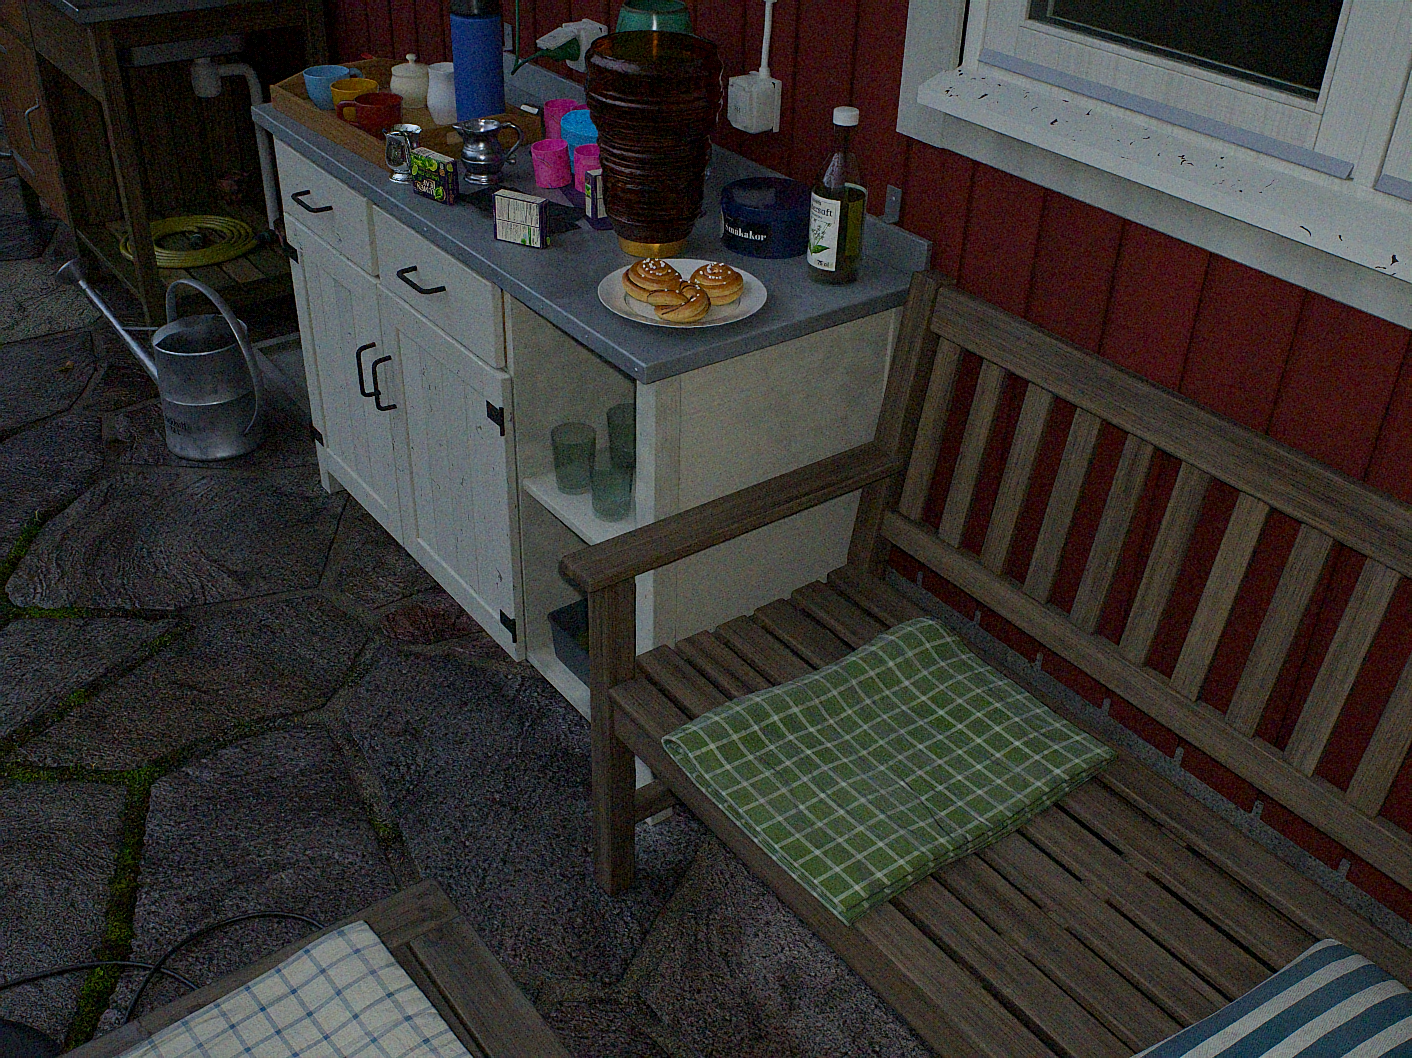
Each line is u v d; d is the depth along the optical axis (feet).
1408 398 5.030
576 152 7.545
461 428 7.835
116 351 12.125
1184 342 5.740
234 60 13.147
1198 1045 4.684
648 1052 6.388
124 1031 4.620
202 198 13.586
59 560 9.479
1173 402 5.606
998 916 5.355
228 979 4.810
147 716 8.187
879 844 5.508
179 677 8.490
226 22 10.979
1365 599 5.139
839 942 5.454
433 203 7.442
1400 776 5.548
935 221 6.679
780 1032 6.492
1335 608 5.554
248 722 8.174
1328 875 6.013
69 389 11.526
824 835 5.543
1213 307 5.576
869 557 7.149
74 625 8.877
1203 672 5.748
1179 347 5.768
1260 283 5.371
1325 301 5.173
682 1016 6.550
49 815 7.493
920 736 6.113
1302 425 5.416
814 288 6.650
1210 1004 5.049
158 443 10.828
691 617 6.991
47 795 7.618
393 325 8.117
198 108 13.165
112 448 10.764
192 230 12.916
